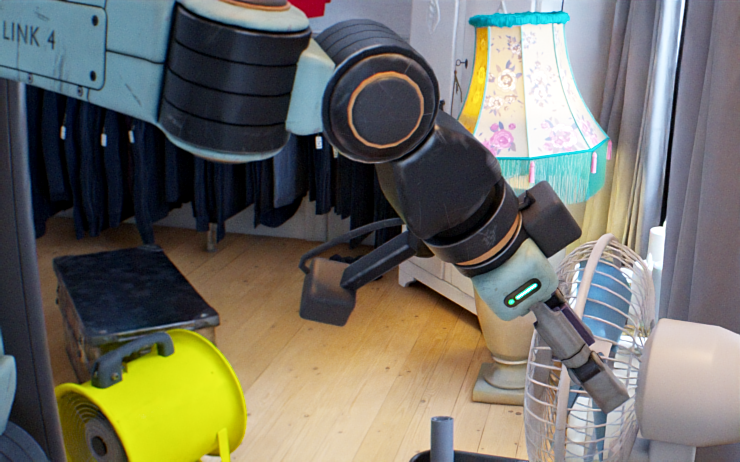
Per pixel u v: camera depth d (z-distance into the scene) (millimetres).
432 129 349
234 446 2273
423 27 3522
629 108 2918
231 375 2204
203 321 2478
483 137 2620
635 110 2915
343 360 3137
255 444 2505
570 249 3411
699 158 1015
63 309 2764
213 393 2152
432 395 2971
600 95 3295
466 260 387
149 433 1934
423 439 2683
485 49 2644
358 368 3092
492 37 2609
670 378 711
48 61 311
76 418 2025
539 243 411
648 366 715
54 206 3909
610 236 751
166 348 2115
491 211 390
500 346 2922
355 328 3425
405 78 323
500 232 386
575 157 2656
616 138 3092
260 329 3295
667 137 2743
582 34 3152
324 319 411
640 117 2920
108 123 3625
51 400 542
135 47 295
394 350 3277
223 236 3870
